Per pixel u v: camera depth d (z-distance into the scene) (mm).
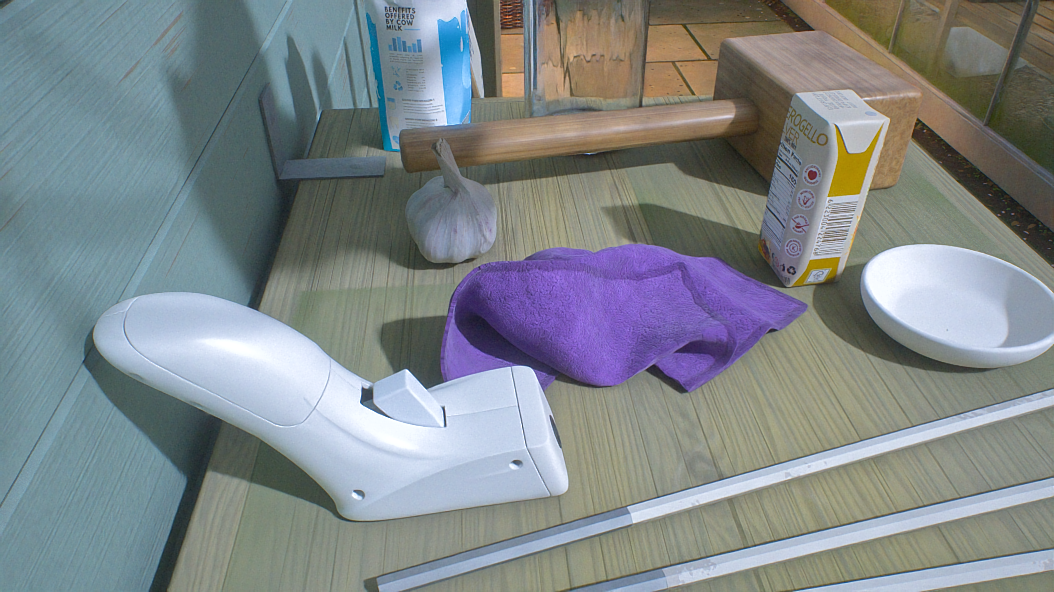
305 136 671
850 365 402
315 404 291
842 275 465
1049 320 403
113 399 300
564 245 493
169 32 378
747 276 461
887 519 316
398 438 308
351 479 309
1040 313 412
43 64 265
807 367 400
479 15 1704
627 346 397
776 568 306
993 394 385
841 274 455
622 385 390
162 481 340
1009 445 358
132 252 324
